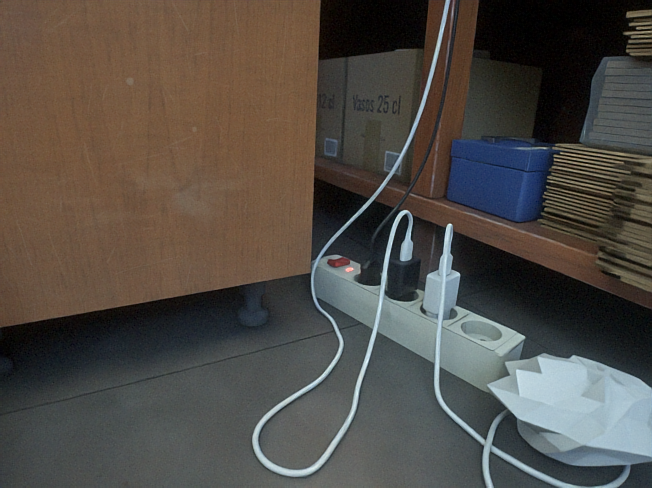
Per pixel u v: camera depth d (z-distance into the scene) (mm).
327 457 293
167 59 296
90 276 314
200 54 306
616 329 492
